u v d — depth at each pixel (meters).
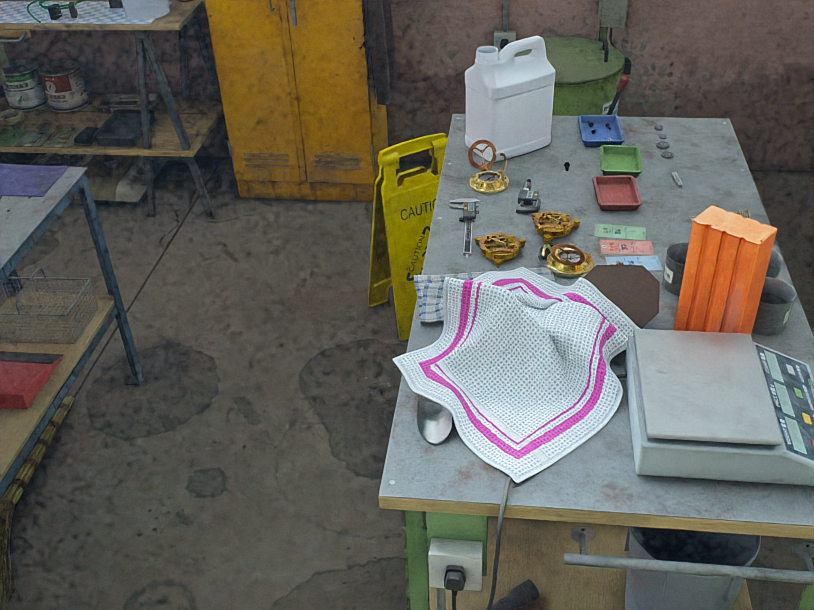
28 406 2.252
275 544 2.281
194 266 3.331
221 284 3.230
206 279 3.259
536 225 1.960
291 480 2.455
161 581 2.203
